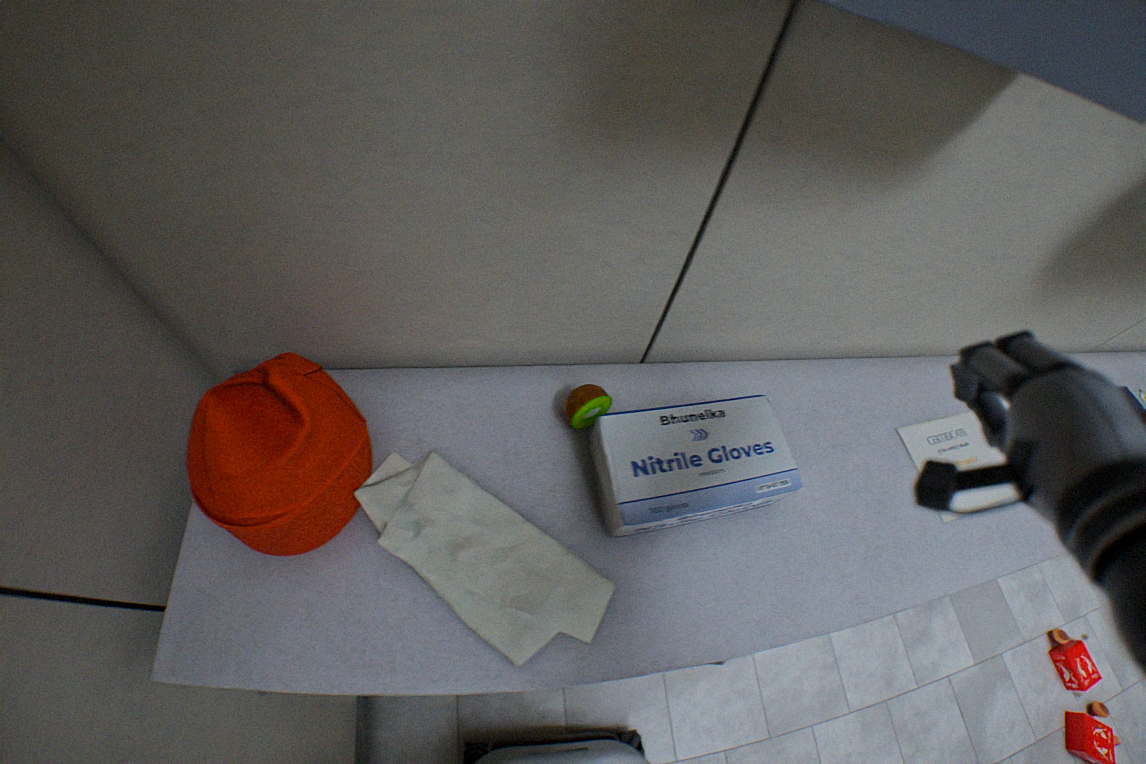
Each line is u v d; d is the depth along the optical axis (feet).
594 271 1.392
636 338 1.728
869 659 3.649
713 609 1.311
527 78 0.853
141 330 1.231
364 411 1.611
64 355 0.926
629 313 1.590
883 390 1.926
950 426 1.828
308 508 1.152
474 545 1.344
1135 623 0.299
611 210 1.188
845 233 1.301
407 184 1.050
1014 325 1.928
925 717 3.306
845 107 0.922
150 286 1.194
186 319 1.353
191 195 0.957
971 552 1.460
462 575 1.265
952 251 1.393
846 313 1.699
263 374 1.180
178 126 0.801
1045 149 0.999
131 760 0.939
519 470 1.547
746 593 1.346
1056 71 0.521
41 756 0.689
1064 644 3.638
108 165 0.834
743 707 3.385
